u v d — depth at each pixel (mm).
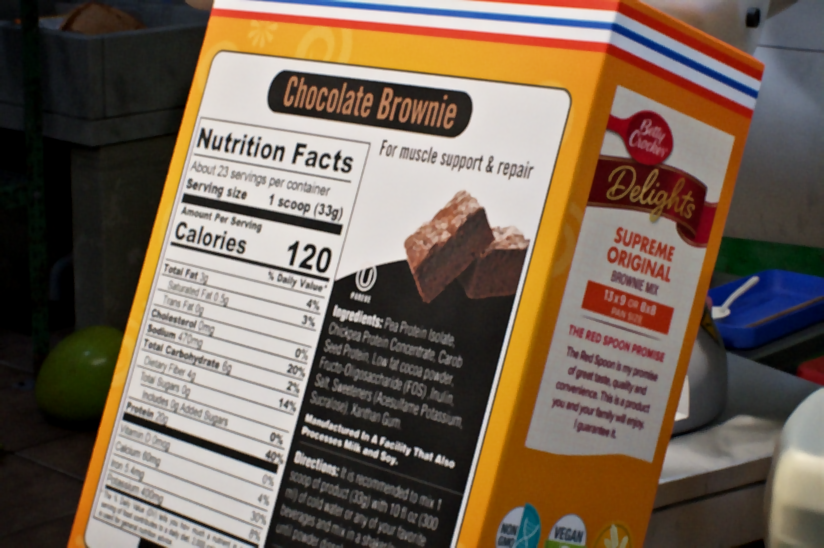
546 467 466
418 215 491
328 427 497
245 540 509
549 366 462
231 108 551
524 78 476
